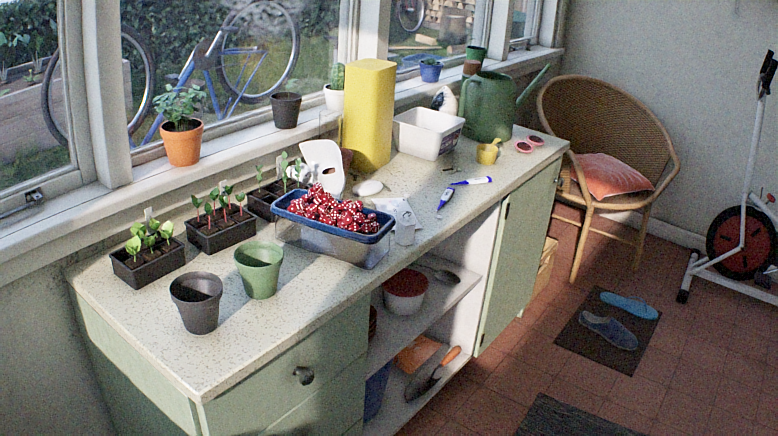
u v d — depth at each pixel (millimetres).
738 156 2528
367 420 1581
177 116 1161
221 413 873
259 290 997
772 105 2326
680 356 2052
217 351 880
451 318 1872
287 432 1058
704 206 2729
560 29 2761
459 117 1699
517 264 1884
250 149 1319
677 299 2381
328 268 1120
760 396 1814
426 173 1558
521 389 1886
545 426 1726
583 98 2695
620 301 2343
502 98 1738
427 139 1597
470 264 1749
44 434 1067
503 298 1885
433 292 1640
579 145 2762
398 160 1624
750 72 2347
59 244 992
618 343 2084
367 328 1180
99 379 1149
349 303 1059
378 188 1424
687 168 2726
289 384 1010
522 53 2564
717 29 2381
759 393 1830
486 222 1662
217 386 822
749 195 2245
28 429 1023
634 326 2212
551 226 2954
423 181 1510
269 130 1433
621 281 2523
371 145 1498
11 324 946
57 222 955
